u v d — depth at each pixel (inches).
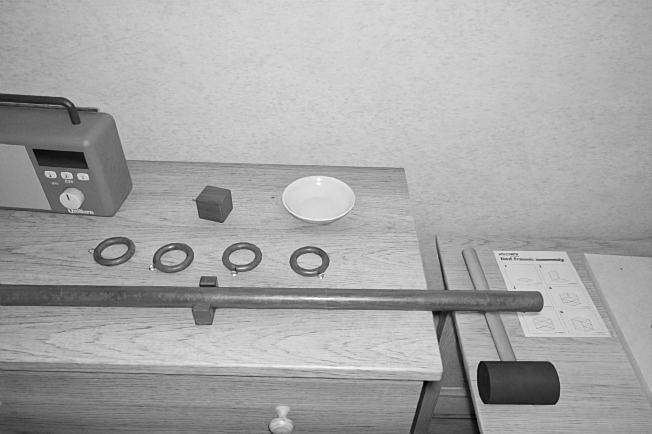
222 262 28.58
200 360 23.52
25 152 28.16
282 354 23.89
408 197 33.83
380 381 25.03
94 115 29.52
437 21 30.53
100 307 25.82
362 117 34.84
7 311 25.47
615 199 39.22
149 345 24.10
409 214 32.41
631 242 40.32
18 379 25.32
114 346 24.00
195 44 31.64
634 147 36.14
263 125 35.34
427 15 30.31
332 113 34.66
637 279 36.24
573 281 36.73
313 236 30.51
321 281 27.63
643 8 29.89
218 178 34.98
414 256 29.37
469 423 58.57
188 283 27.27
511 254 38.81
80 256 28.67
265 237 30.33
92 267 28.02
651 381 29.71
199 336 24.58
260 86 33.43
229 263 27.94
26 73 33.04
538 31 30.85
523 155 36.69
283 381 25.14
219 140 36.18
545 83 33.05
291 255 28.63
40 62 32.53
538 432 27.74
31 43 31.73
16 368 23.70
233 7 30.15
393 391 25.61
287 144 36.33
